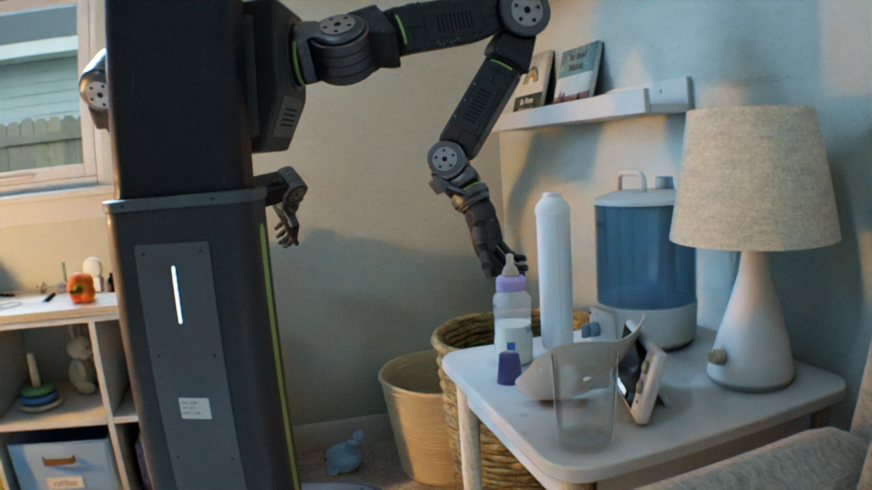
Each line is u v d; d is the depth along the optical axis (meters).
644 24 1.182
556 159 1.630
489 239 1.051
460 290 2.015
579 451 0.652
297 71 0.962
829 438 0.523
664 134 1.172
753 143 0.678
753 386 0.742
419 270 1.971
